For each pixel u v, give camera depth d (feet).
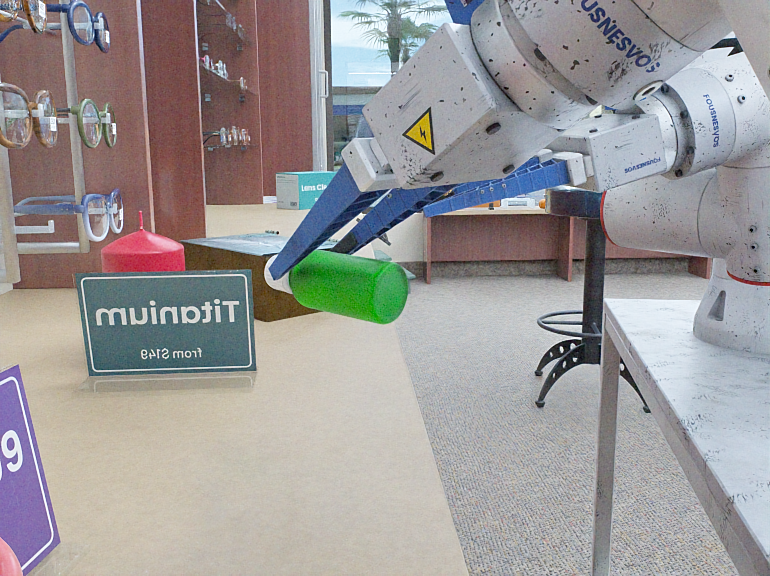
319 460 1.416
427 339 12.012
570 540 5.907
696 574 5.428
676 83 1.822
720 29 0.837
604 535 3.695
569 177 1.758
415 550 1.099
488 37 0.940
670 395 2.189
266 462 1.409
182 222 4.361
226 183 7.501
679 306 3.369
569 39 0.853
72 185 3.090
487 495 6.675
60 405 1.730
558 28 0.852
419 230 17.486
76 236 3.129
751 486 1.608
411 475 1.348
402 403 1.723
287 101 8.581
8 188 2.146
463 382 9.835
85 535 1.150
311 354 2.132
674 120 1.804
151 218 3.140
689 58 0.878
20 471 1.034
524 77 0.926
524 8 0.869
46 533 1.074
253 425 1.596
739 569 1.498
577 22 0.839
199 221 4.366
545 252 17.529
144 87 3.067
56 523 1.188
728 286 2.709
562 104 0.945
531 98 0.941
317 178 6.946
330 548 1.107
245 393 1.802
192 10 4.152
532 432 8.117
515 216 17.335
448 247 17.384
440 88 0.968
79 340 2.309
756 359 2.542
